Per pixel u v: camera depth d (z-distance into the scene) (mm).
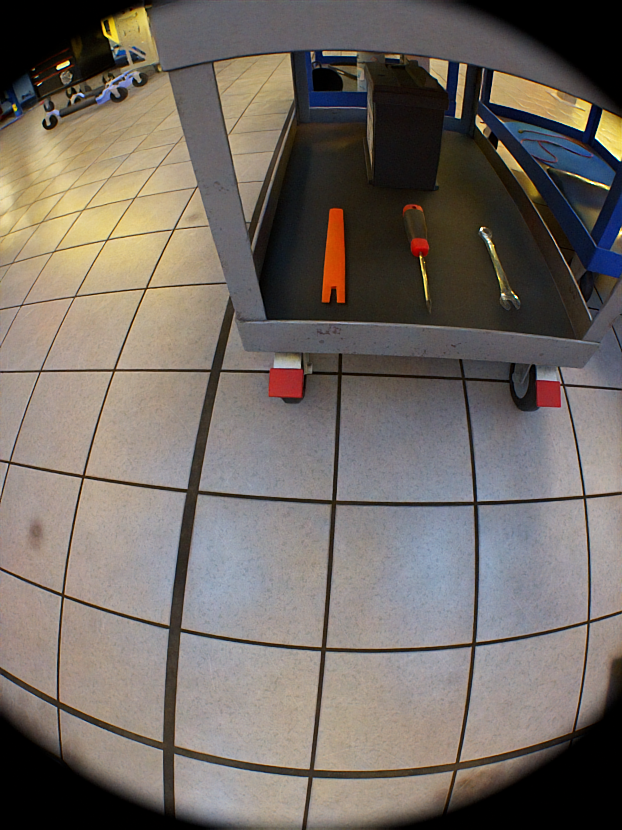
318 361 612
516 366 521
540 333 441
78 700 370
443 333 404
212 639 427
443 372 587
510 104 1324
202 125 218
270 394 483
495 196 597
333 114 766
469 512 483
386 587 448
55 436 583
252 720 369
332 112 761
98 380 630
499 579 434
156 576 469
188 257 762
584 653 354
